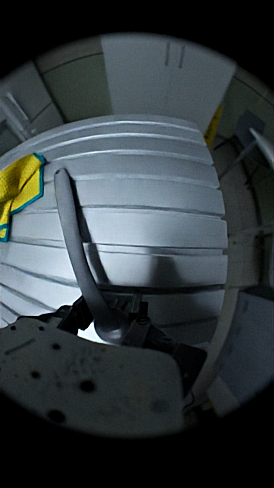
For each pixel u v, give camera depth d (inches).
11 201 5.62
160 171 5.82
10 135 15.22
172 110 24.21
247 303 26.43
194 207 5.47
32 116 17.24
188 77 9.82
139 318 2.84
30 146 7.06
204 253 5.58
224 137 42.70
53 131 7.10
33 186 6.02
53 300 5.07
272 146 11.97
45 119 23.55
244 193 39.47
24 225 5.76
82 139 6.67
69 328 2.82
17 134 17.74
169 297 4.92
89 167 6.05
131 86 16.53
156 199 5.59
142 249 5.76
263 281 30.47
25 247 5.55
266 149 11.52
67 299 5.07
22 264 5.41
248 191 39.57
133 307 3.20
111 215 5.56
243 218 37.87
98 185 5.83
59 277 5.30
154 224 5.42
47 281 5.23
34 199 5.85
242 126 21.10
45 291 5.15
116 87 16.78
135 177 6.18
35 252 5.48
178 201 5.54
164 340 2.03
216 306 4.68
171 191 5.63
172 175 5.76
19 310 4.97
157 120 6.60
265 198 30.87
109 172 5.92
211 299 4.77
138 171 5.86
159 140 6.20
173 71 9.08
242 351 17.29
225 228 5.24
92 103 33.33
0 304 5.02
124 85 16.14
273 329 10.04
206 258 5.09
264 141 12.03
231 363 18.18
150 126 6.47
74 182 5.95
